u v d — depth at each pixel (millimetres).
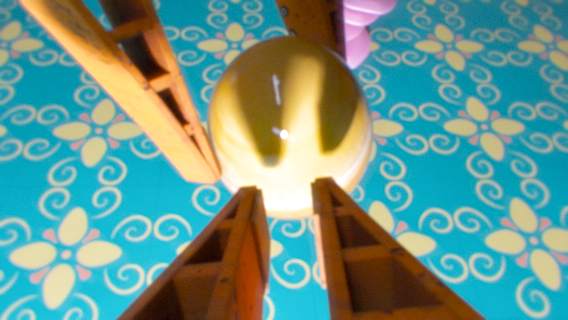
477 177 402
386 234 68
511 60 506
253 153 117
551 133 439
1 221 352
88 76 457
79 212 361
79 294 320
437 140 427
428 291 54
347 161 125
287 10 163
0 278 324
